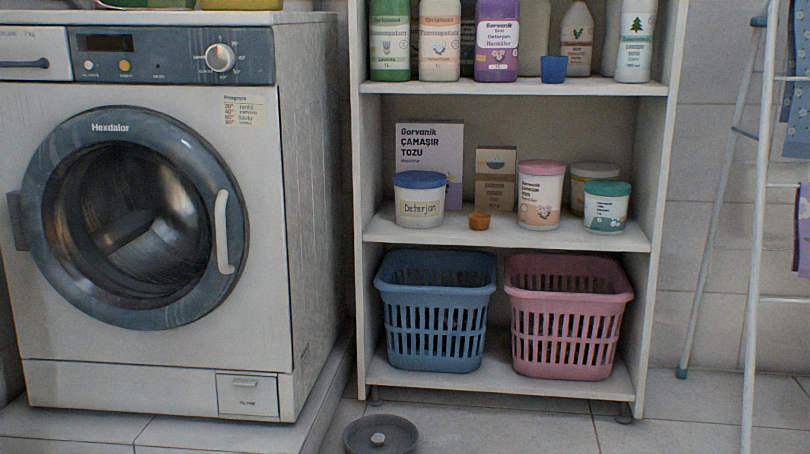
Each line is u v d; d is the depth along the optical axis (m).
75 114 1.346
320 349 1.693
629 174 1.816
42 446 1.495
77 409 1.580
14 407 1.591
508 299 1.959
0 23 1.311
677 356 1.954
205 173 1.300
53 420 1.538
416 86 1.504
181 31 1.267
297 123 1.425
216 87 1.296
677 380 1.895
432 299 1.669
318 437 1.578
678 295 1.903
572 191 1.765
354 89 1.519
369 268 1.735
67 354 1.509
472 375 1.737
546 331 1.663
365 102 1.605
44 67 1.316
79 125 1.304
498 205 1.804
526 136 1.821
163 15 1.265
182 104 1.313
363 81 1.572
